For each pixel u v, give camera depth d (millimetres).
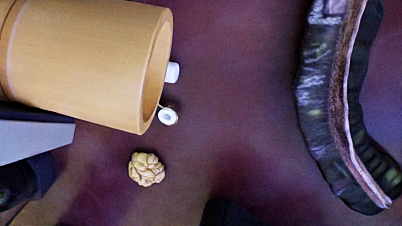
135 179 285
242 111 244
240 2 215
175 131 270
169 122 257
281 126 239
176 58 245
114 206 327
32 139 78
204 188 283
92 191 329
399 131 211
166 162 285
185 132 267
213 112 252
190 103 256
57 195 349
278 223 272
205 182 280
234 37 226
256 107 239
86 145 307
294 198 258
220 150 263
